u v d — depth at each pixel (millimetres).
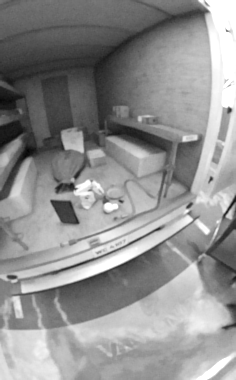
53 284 711
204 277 920
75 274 797
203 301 716
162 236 1038
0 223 515
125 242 953
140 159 1248
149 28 626
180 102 928
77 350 425
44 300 809
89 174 1504
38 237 823
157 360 316
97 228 900
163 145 1369
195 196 1133
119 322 694
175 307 747
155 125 1202
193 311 664
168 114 1122
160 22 480
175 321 630
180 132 983
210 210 1644
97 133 2269
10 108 1557
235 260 811
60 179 1296
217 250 965
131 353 419
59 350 387
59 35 641
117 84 1681
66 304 815
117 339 551
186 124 982
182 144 1118
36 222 940
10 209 885
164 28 515
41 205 1107
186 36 443
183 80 774
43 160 1994
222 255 905
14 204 885
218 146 4128
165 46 675
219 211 1601
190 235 1370
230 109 586
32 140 2517
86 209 1048
